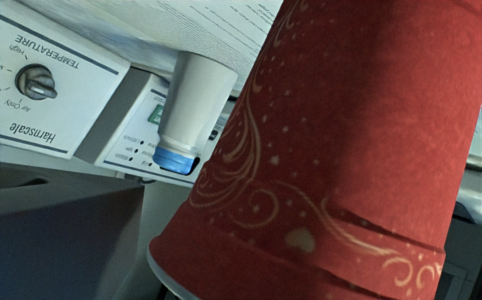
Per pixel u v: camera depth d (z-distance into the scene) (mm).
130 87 700
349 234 88
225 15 266
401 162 91
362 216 89
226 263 91
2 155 802
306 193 91
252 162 98
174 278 95
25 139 596
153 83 692
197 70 405
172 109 412
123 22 393
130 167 768
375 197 90
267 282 87
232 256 91
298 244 88
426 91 93
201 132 417
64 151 652
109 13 378
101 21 431
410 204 92
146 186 1130
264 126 99
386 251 90
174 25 336
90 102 632
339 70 94
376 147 91
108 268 62
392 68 92
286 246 89
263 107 101
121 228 63
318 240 88
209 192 103
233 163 102
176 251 100
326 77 94
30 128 592
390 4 93
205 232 97
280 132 96
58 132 625
